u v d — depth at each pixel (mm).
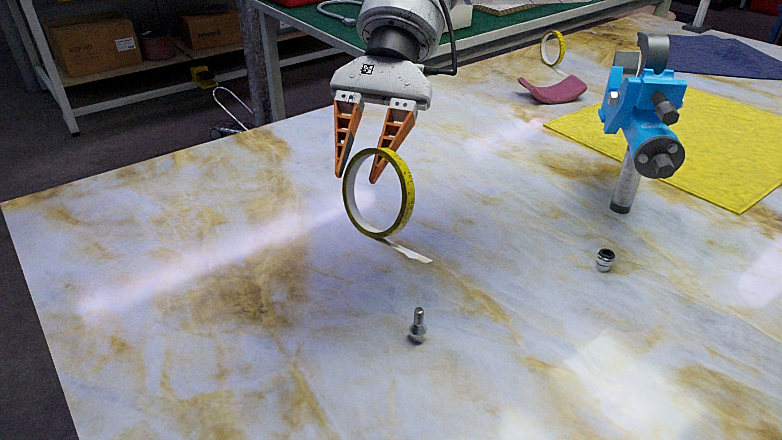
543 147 1087
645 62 808
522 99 1275
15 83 3473
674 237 852
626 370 645
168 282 765
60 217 889
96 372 640
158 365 648
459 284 763
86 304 730
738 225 878
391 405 605
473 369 645
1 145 2817
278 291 751
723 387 627
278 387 623
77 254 814
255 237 848
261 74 2545
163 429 581
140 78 3557
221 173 1002
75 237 847
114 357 658
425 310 722
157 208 911
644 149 752
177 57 3342
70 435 1496
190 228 866
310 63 3797
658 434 578
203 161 1037
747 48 1547
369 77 573
